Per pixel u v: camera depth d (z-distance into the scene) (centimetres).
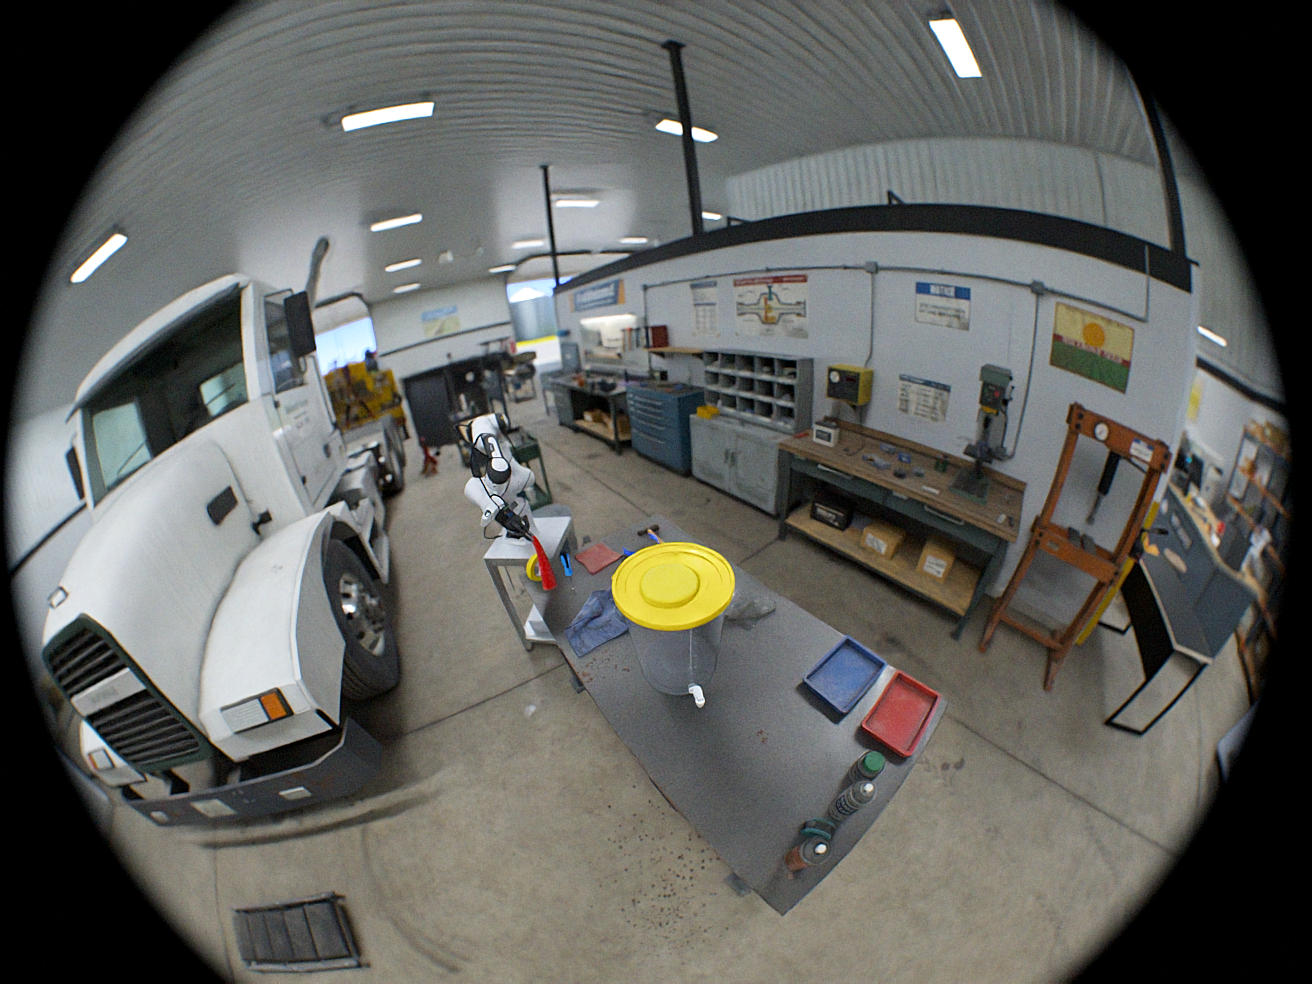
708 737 86.0
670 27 164.5
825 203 533.6
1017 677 131.1
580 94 296.8
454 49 139.4
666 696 99.9
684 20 151.5
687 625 78.8
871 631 199.7
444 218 667.9
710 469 374.9
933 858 70.1
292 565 113.3
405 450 686.6
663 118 375.0
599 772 145.3
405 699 178.8
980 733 114.3
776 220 243.8
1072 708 91.2
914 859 74.2
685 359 422.7
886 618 205.9
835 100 275.6
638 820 121.9
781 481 307.1
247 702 61.9
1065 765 67.1
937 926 38.9
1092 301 76.3
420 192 478.5
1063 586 138.0
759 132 427.5
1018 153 176.5
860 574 248.1
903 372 217.1
